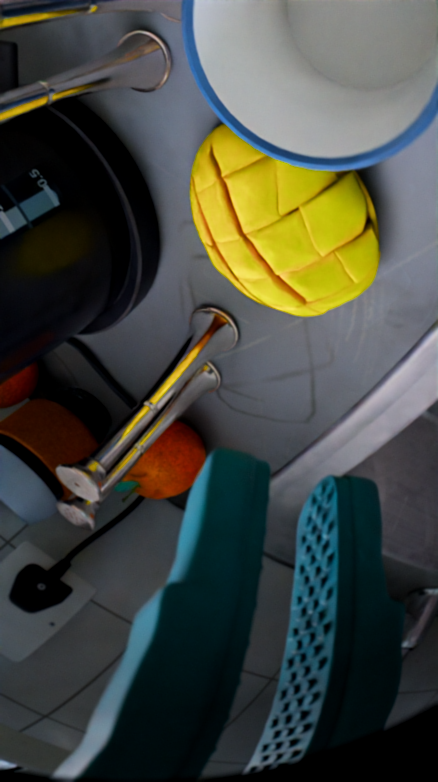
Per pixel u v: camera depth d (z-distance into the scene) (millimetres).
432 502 339
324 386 280
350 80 208
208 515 69
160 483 315
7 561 307
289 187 213
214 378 320
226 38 164
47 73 313
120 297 325
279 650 280
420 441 398
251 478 77
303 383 288
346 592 51
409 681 191
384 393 253
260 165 220
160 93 273
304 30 211
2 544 344
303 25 211
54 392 453
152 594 332
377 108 171
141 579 345
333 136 153
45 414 375
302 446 307
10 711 179
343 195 208
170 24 255
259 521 68
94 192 283
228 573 56
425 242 218
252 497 72
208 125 264
